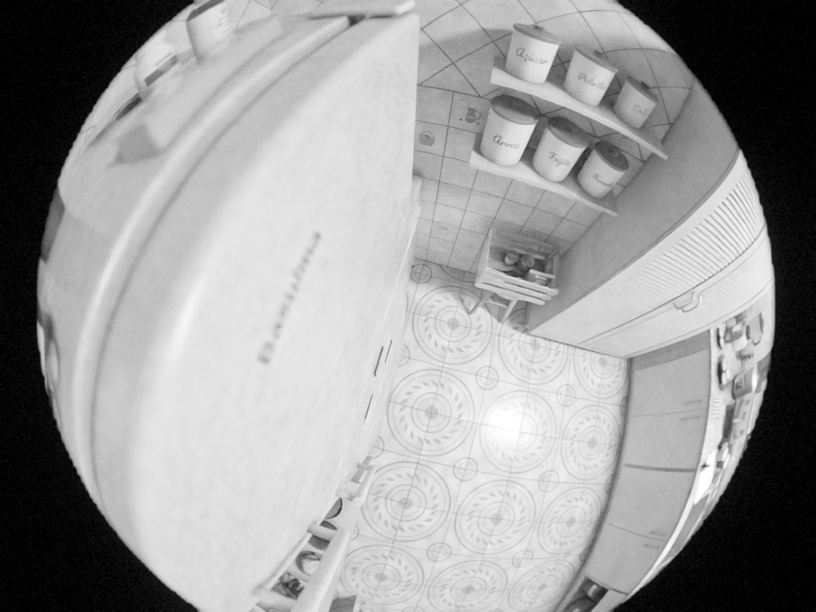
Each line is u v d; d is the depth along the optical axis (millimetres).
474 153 905
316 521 368
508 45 597
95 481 53
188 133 108
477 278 1450
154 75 116
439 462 1575
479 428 1649
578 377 1759
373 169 241
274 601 135
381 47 159
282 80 129
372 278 368
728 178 311
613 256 956
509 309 1692
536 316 1684
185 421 84
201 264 87
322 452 322
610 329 1358
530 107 732
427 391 1729
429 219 1579
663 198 653
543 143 789
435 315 1904
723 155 296
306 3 533
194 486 88
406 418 1669
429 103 897
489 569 1293
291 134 113
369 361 528
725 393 832
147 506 56
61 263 82
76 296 74
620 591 583
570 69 522
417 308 1919
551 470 1541
